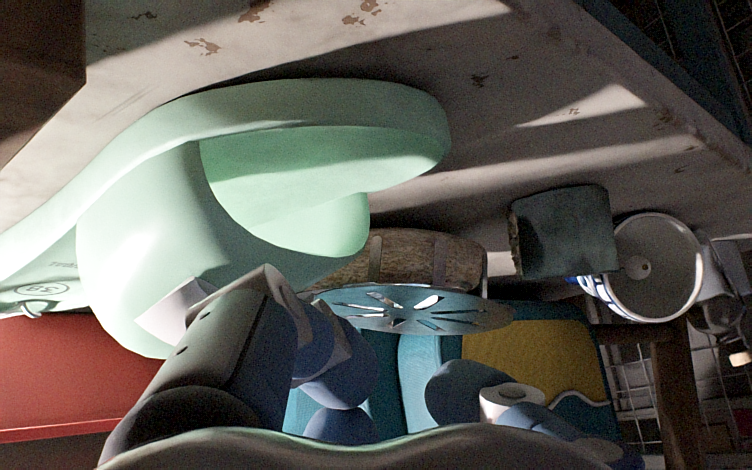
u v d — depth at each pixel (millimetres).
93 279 217
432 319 333
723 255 538
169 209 190
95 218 215
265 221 268
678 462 1011
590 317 1325
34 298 322
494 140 261
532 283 608
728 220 474
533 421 142
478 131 250
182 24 159
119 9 151
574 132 265
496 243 431
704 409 1103
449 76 205
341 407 165
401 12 168
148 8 152
